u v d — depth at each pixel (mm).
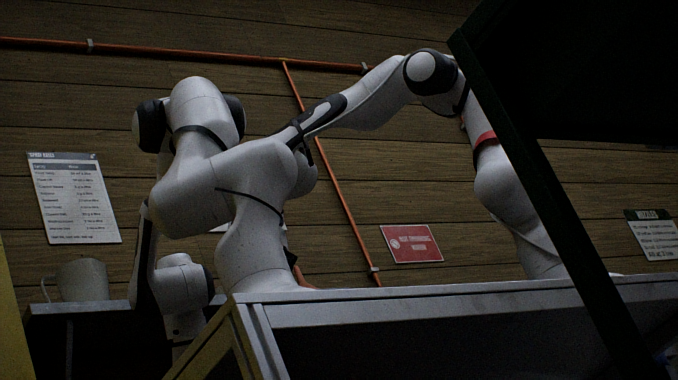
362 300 1522
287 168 1799
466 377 1980
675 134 1394
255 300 1414
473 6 4644
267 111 3562
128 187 3068
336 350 1644
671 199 4497
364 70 3923
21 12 3278
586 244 1125
